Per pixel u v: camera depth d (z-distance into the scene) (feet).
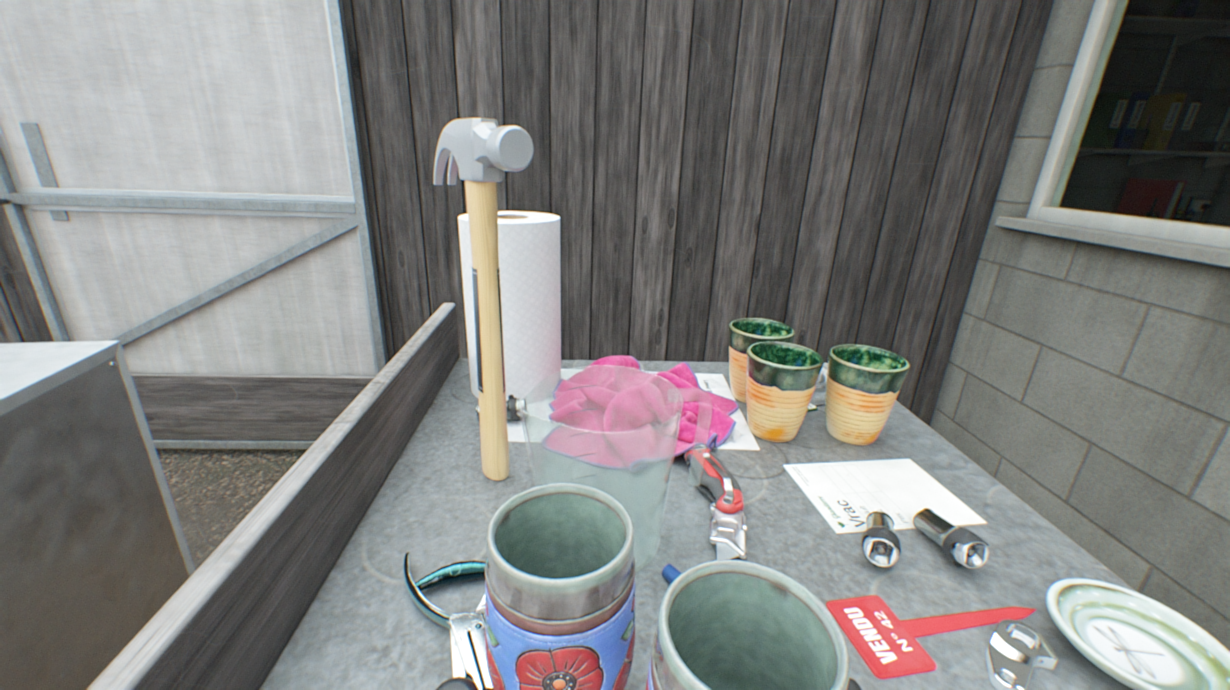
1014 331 5.755
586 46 5.313
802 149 5.755
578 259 6.100
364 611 1.183
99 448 2.603
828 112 5.629
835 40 5.381
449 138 1.394
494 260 1.418
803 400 1.855
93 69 5.128
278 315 6.098
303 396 6.402
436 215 5.857
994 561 1.395
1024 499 5.592
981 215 6.099
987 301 6.144
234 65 5.163
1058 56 5.272
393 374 1.714
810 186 5.903
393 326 6.308
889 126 5.704
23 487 2.198
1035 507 5.456
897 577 1.330
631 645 0.888
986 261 6.168
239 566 0.934
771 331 2.298
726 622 0.838
